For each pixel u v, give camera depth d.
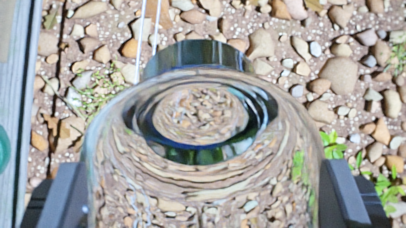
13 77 0.933
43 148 1.175
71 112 1.184
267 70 1.169
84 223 0.187
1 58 0.926
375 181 1.200
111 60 1.176
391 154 1.195
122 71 1.171
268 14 1.169
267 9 1.155
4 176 0.946
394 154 1.195
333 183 0.174
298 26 1.172
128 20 1.170
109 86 1.177
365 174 1.187
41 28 1.168
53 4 1.165
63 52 1.173
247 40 1.174
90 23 1.169
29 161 1.189
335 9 1.153
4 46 0.925
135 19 1.169
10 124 0.939
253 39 1.163
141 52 1.175
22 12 0.924
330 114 1.173
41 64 1.176
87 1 1.166
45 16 1.142
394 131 1.191
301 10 1.149
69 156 1.192
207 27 1.171
